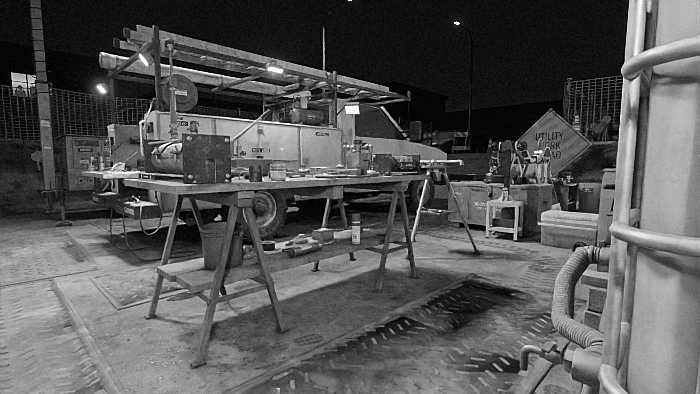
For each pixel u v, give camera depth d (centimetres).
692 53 30.8
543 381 153.6
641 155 51.8
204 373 159.3
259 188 175.3
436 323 208.0
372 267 320.9
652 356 37.1
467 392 145.4
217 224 218.0
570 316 110.7
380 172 263.3
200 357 165.3
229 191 164.2
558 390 147.5
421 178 279.2
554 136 610.4
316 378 154.8
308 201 630.4
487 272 306.5
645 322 38.0
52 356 171.8
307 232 482.5
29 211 655.8
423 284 276.2
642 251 38.9
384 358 170.7
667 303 35.4
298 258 224.1
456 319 213.3
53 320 211.6
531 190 439.4
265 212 430.0
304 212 637.6
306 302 240.2
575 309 228.0
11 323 207.7
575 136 588.7
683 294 34.1
